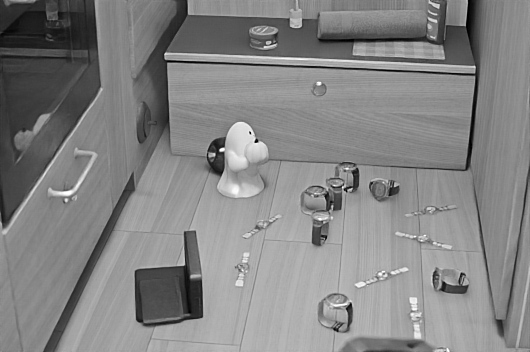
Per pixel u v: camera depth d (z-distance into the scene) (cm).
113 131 180.3
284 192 205.7
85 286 174.1
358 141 214.0
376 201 202.1
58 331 161.9
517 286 151.7
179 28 245.3
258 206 200.3
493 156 172.9
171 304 164.6
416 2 225.8
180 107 215.4
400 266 179.8
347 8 228.6
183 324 163.9
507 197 153.8
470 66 202.7
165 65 230.8
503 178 159.3
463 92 205.6
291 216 196.6
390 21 212.0
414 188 207.1
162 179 211.1
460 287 170.0
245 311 167.3
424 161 214.3
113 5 174.8
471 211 198.1
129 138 193.2
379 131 212.3
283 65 208.6
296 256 183.1
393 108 209.3
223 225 193.5
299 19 224.2
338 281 175.5
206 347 158.3
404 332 161.6
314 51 210.6
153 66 217.8
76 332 161.7
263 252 184.4
